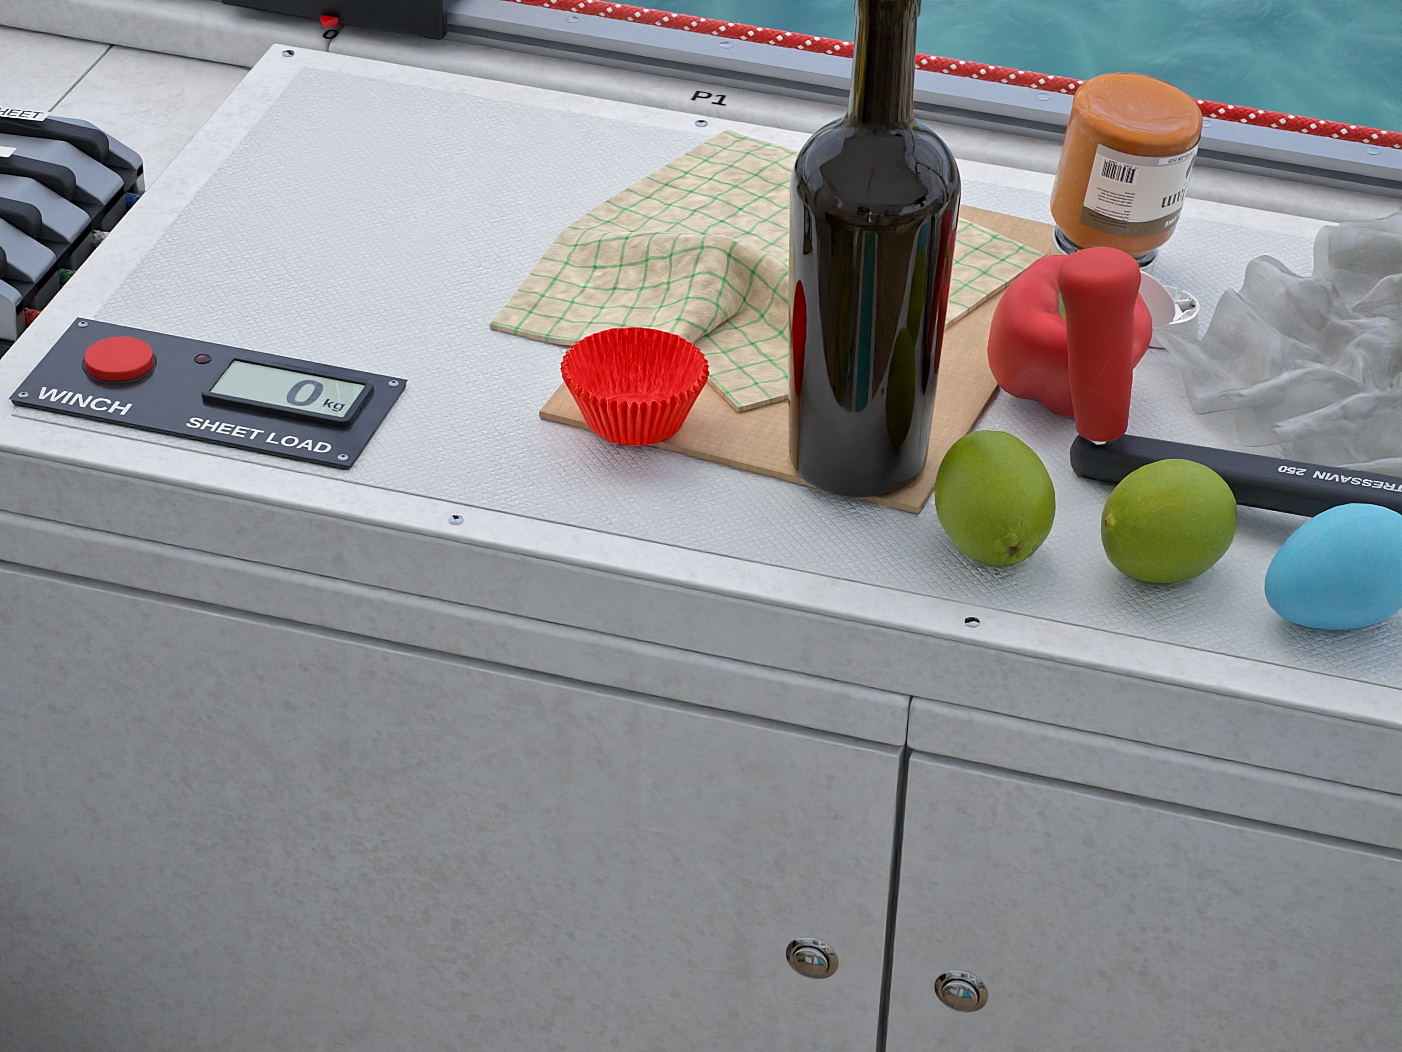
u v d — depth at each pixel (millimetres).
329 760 1822
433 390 1820
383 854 1849
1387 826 1647
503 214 1970
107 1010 1983
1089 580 1699
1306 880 1679
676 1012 1853
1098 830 1699
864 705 1697
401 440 1781
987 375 1839
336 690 1792
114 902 1931
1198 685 1637
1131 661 1649
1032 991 1771
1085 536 1729
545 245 1944
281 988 1931
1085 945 1743
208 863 1892
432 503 1738
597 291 1897
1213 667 1647
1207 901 1704
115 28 2206
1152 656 1652
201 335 1857
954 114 2100
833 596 1684
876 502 1746
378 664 1774
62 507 1781
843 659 1690
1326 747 1636
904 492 1748
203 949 1931
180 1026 1973
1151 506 1657
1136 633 1665
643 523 1727
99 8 2202
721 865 1784
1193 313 1878
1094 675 1651
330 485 1748
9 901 1955
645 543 1716
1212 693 1639
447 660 1761
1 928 1970
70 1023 1999
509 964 1869
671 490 1751
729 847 1775
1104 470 1756
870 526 1731
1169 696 1646
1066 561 1711
